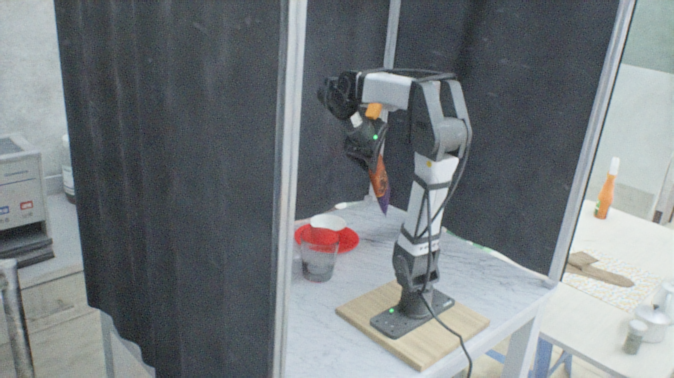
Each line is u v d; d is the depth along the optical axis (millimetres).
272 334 684
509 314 1212
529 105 1309
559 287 1662
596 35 1161
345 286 1262
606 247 1929
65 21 904
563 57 1219
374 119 1300
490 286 1311
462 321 1145
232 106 601
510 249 1428
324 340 1083
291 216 628
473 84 1401
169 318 875
